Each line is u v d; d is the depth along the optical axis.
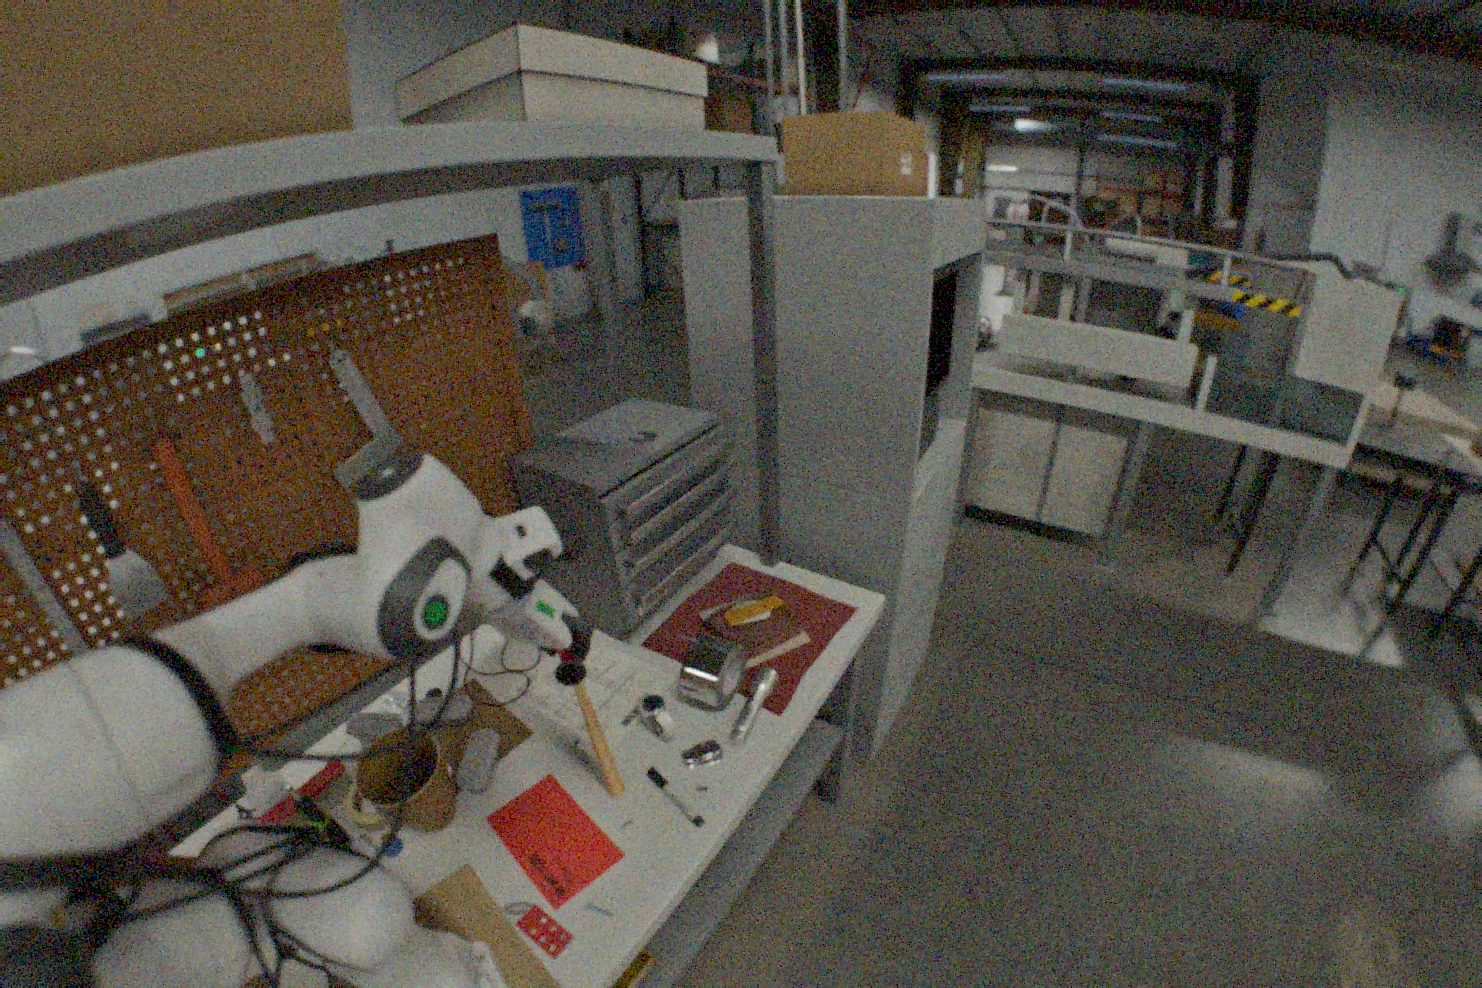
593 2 6.625
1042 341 2.346
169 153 0.292
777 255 1.190
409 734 0.420
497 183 0.857
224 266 4.366
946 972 1.147
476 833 0.762
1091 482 2.581
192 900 0.219
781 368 1.314
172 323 0.546
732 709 1.008
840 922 1.313
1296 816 1.277
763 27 10.889
